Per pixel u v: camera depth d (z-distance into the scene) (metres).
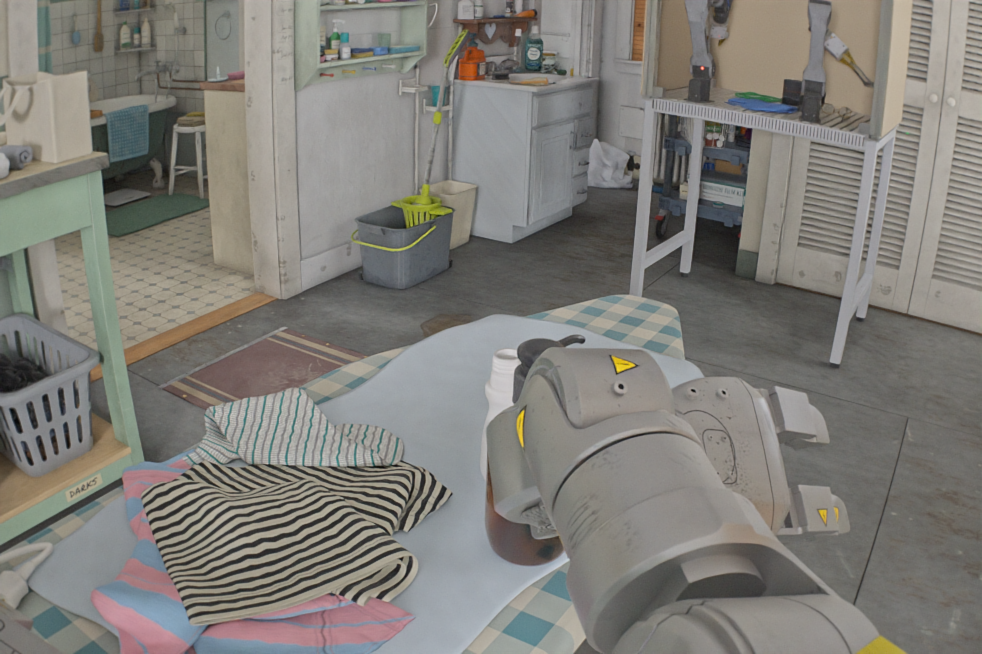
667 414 0.284
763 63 3.214
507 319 0.955
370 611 0.509
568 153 4.128
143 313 3.131
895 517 2.025
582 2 5.002
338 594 0.500
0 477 1.833
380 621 0.501
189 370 2.699
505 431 0.344
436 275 3.609
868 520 2.019
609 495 0.258
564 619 0.513
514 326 0.940
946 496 2.104
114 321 1.907
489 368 0.843
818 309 3.404
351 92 3.354
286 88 3.003
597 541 0.246
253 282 3.474
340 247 3.531
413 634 0.494
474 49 3.831
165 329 2.998
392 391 0.791
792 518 0.402
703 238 4.263
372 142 3.558
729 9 2.951
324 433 0.697
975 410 2.579
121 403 1.980
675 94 3.040
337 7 2.957
